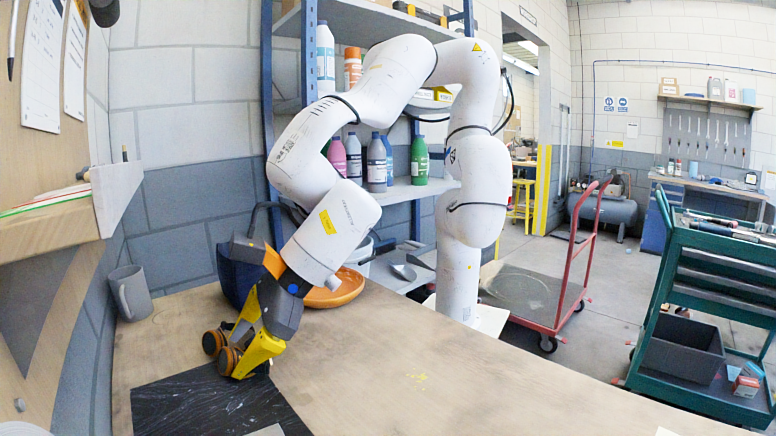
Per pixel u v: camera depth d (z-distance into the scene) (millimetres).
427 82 581
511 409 320
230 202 1137
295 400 342
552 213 3711
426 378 385
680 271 831
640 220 3333
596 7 3045
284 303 355
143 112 834
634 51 2883
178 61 874
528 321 1593
